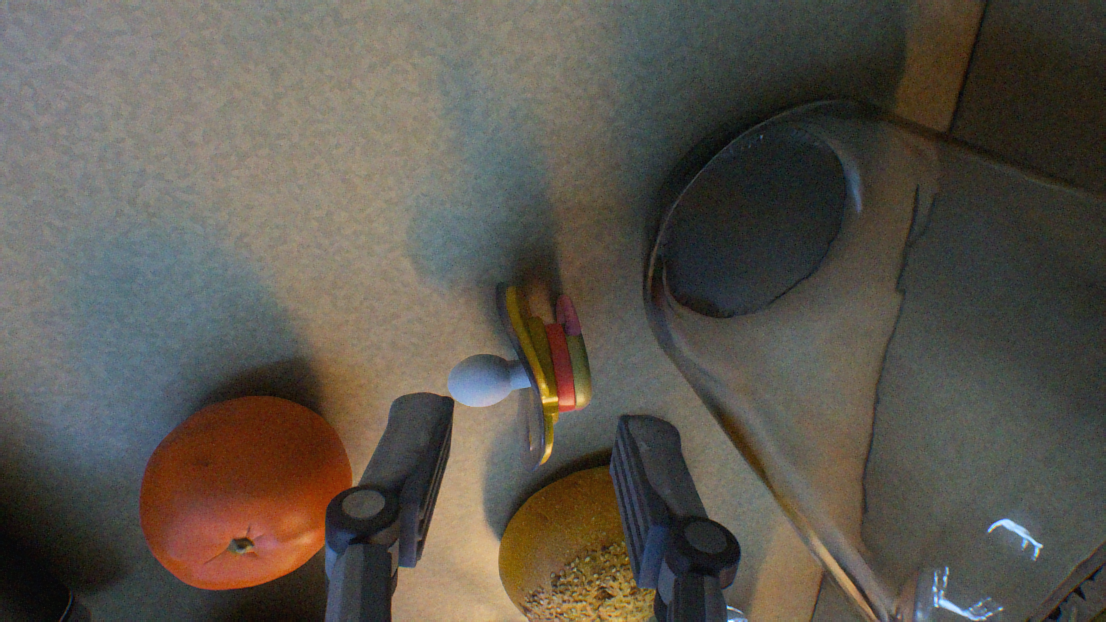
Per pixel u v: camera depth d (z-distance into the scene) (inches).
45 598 6.82
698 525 4.17
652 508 4.37
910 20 6.93
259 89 5.49
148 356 6.44
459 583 9.72
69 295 5.92
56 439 6.62
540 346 6.39
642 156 6.86
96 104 5.20
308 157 5.89
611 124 6.57
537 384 6.14
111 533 7.43
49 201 5.47
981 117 7.36
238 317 6.50
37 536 7.16
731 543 4.07
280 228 6.16
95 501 7.14
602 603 8.57
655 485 4.59
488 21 5.73
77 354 6.23
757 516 11.09
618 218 7.18
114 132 5.34
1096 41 6.04
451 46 5.75
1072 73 6.31
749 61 6.64
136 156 5.48
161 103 5.33
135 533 7.53
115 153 5.42
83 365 6.30
